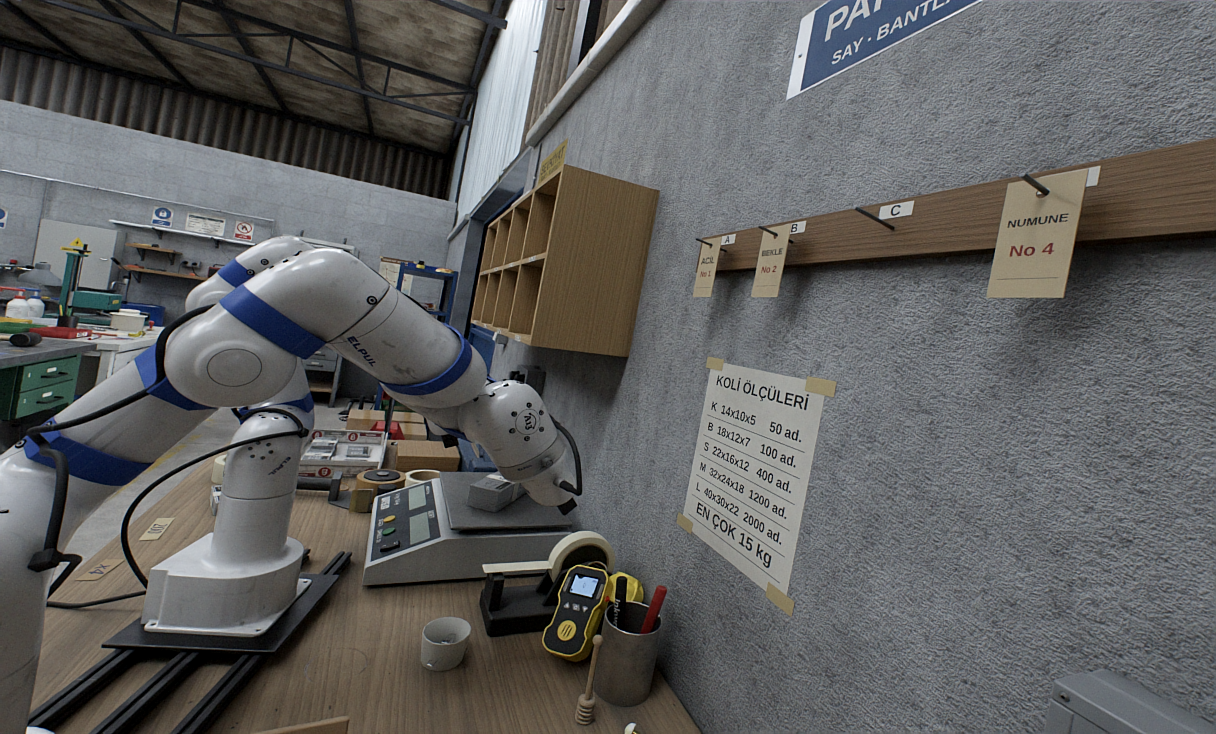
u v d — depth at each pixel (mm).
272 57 6556
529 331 1084
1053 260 318
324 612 708
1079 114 353
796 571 512
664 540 741
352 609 723
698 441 704
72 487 403
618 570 853
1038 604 329
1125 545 296
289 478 653
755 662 541
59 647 578
